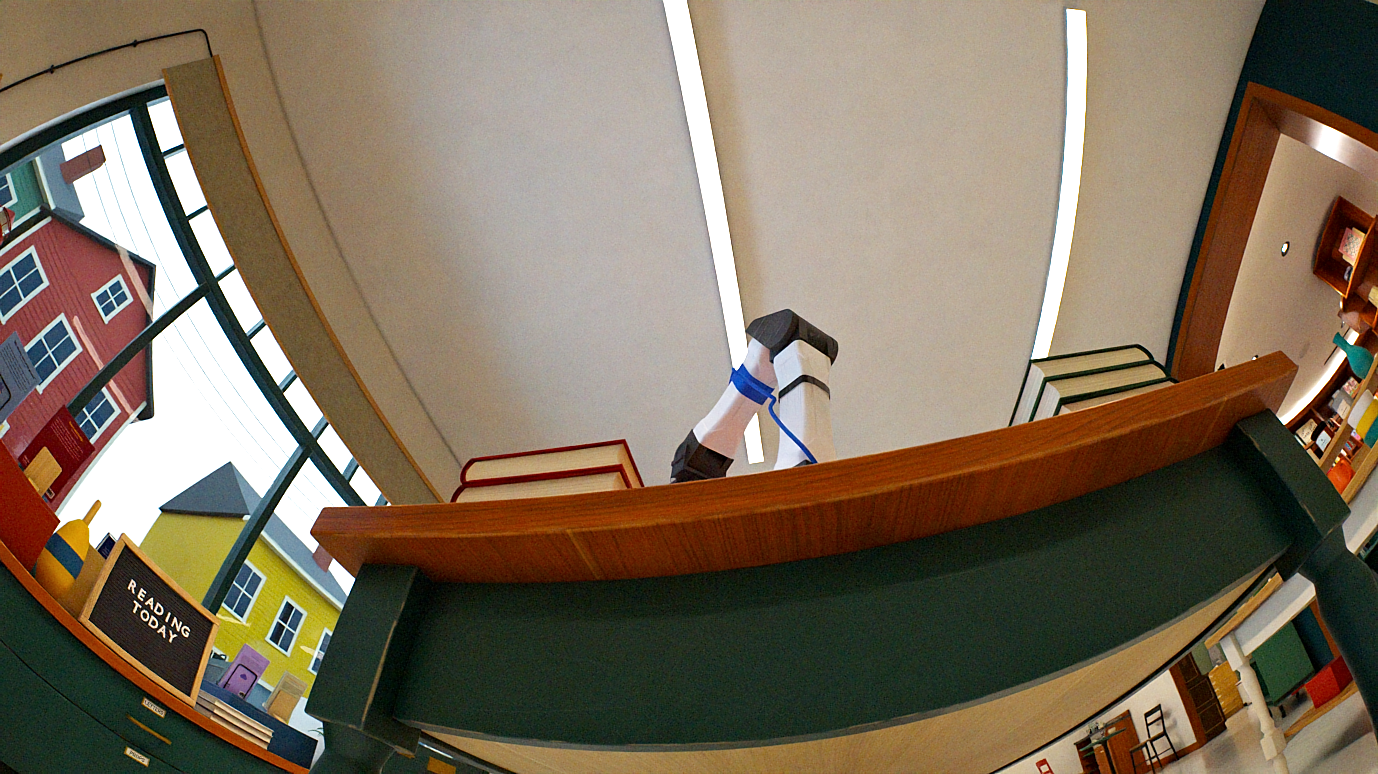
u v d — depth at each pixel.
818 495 0.284
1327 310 2.490
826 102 2.007
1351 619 0.100
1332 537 0.147
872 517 0.292
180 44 1.108
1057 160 2.084
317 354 2.085
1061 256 2.332
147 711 0.476
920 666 0.237
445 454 3.176
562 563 0.319
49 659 0.269
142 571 0.687
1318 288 2.356
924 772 0.471
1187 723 2.665
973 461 0.276
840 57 1.884
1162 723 2.959
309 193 2.105
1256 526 0.208
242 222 1.618
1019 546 0.280
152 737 0.450
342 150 2.035
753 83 1.966
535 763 0.325
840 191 2.251
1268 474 0.221
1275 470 0.213
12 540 0.330
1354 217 1.614
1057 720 0.383
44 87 0.481
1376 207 1.672
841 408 3.036
